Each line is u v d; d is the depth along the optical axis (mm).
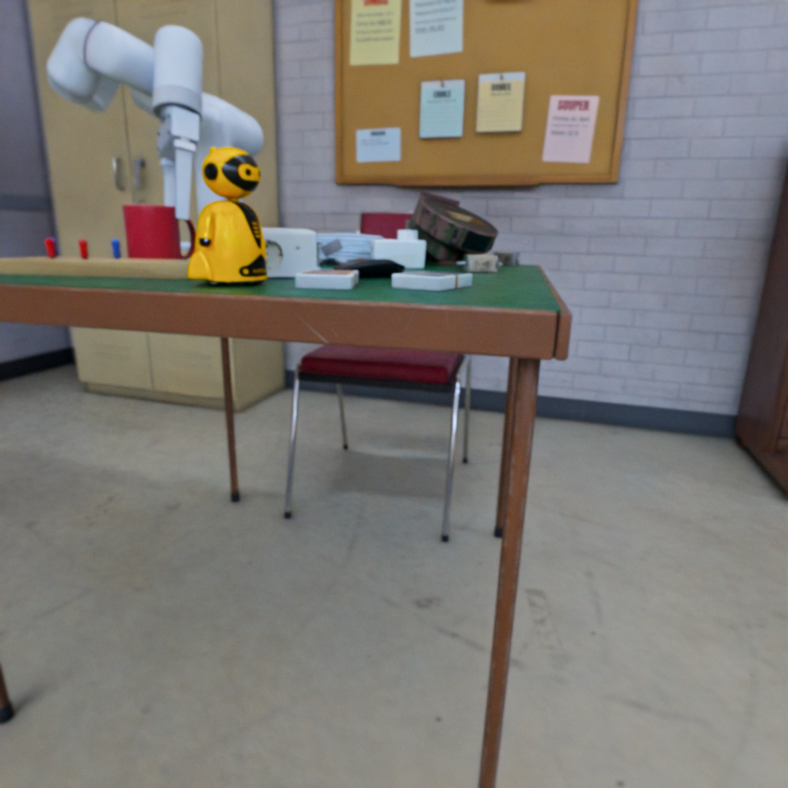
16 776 761
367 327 500
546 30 2005
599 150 2055
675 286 2106
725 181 1965
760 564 1319
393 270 766
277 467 1825
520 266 1161
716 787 768
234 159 566
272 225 2480
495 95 2107
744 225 1983
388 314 492
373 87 2248
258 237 604
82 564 1266
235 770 784
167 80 821
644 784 773
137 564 1273
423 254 989
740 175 1946
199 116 865
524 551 1363
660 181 2030
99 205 2293
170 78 821
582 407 2335
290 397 2607
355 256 1071
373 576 1251
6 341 2770
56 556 1293
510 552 564
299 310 511
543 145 2110
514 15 2024
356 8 2187
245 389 2400
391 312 491
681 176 2005
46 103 2244
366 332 501
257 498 1608
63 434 2069
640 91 1974
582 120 2046
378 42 2196
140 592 1173
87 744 816
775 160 1902
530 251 2239
